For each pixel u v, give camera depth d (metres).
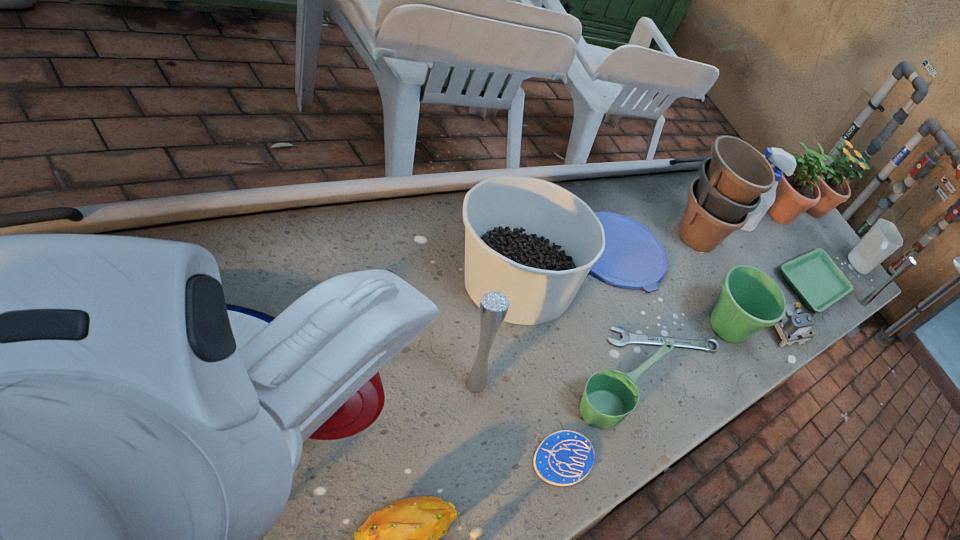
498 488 0.610
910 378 2.899
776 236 1.339
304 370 0.194
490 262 0.623
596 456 0.713
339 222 0.643
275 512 0.168
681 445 0.815
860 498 2.109
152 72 1.185
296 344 0.180
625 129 2.384
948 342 3.499
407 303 0.232
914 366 3.004
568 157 1.821
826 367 2.433
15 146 0.930
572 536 0.645
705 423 0.869
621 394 0.774
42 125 0.979
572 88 1.697
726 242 1.181
